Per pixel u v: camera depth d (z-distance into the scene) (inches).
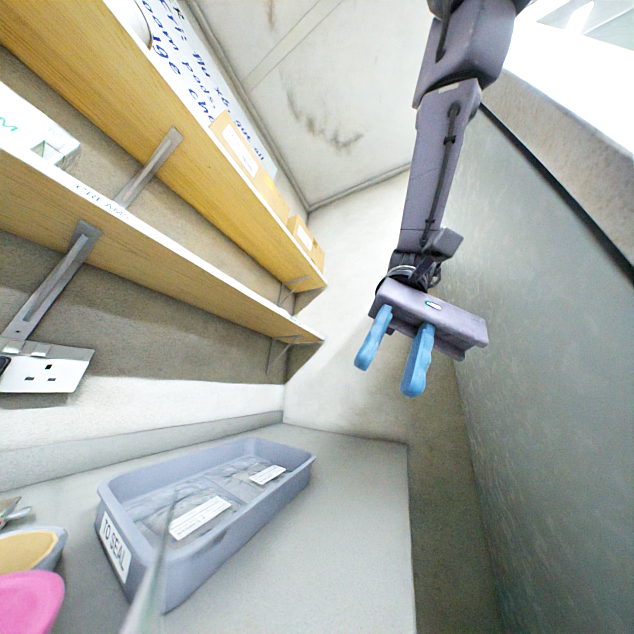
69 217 8.75
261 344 30.81
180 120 13.53
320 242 47.13
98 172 13.79
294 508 9.88
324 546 7.48
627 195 4.05
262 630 4.58
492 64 5.61
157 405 16.12
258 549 7.12
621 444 4.73
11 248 9.91
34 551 4.93
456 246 5.55
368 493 11.67
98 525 6.92
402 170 42.77
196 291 16.83
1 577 3.33
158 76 11.26
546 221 6.50
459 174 13.17
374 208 42.73
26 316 9.90
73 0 8.57
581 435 5.96
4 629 2.67
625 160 3.98
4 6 8.65
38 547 4.97
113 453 12.58
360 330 32.26
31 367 9.64
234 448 15.34
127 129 14.01
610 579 5.13
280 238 26.32
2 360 8.47
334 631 4.65
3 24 9.17
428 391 23.86
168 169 17.14
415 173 7.78
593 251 5.02
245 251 29.27
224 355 23.80
